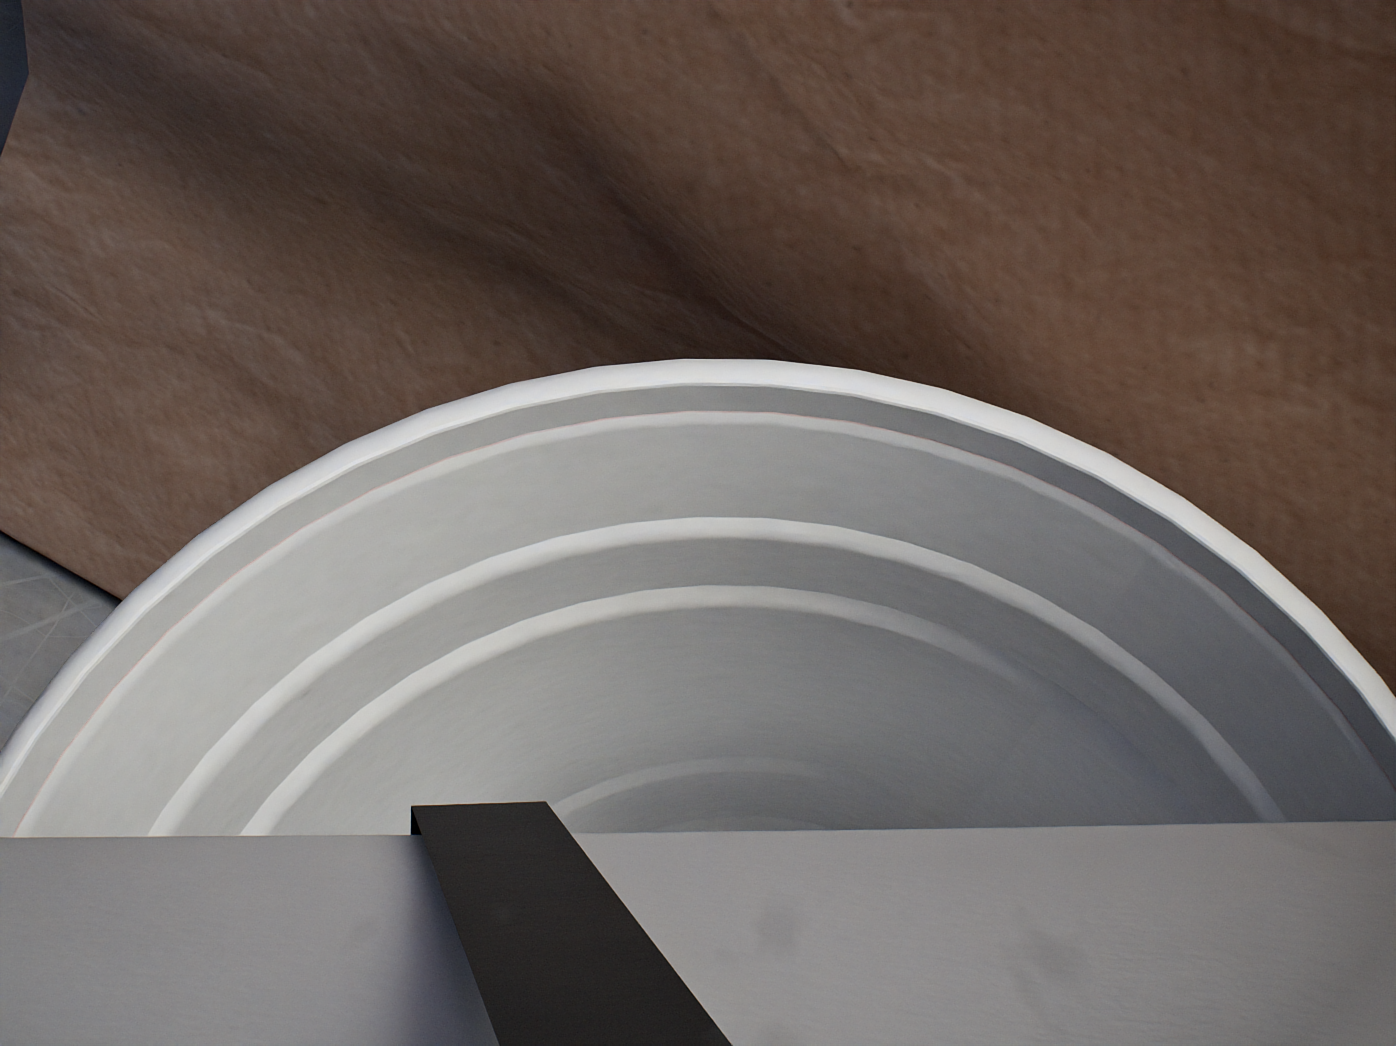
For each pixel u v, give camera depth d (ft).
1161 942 0.279
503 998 0.230
